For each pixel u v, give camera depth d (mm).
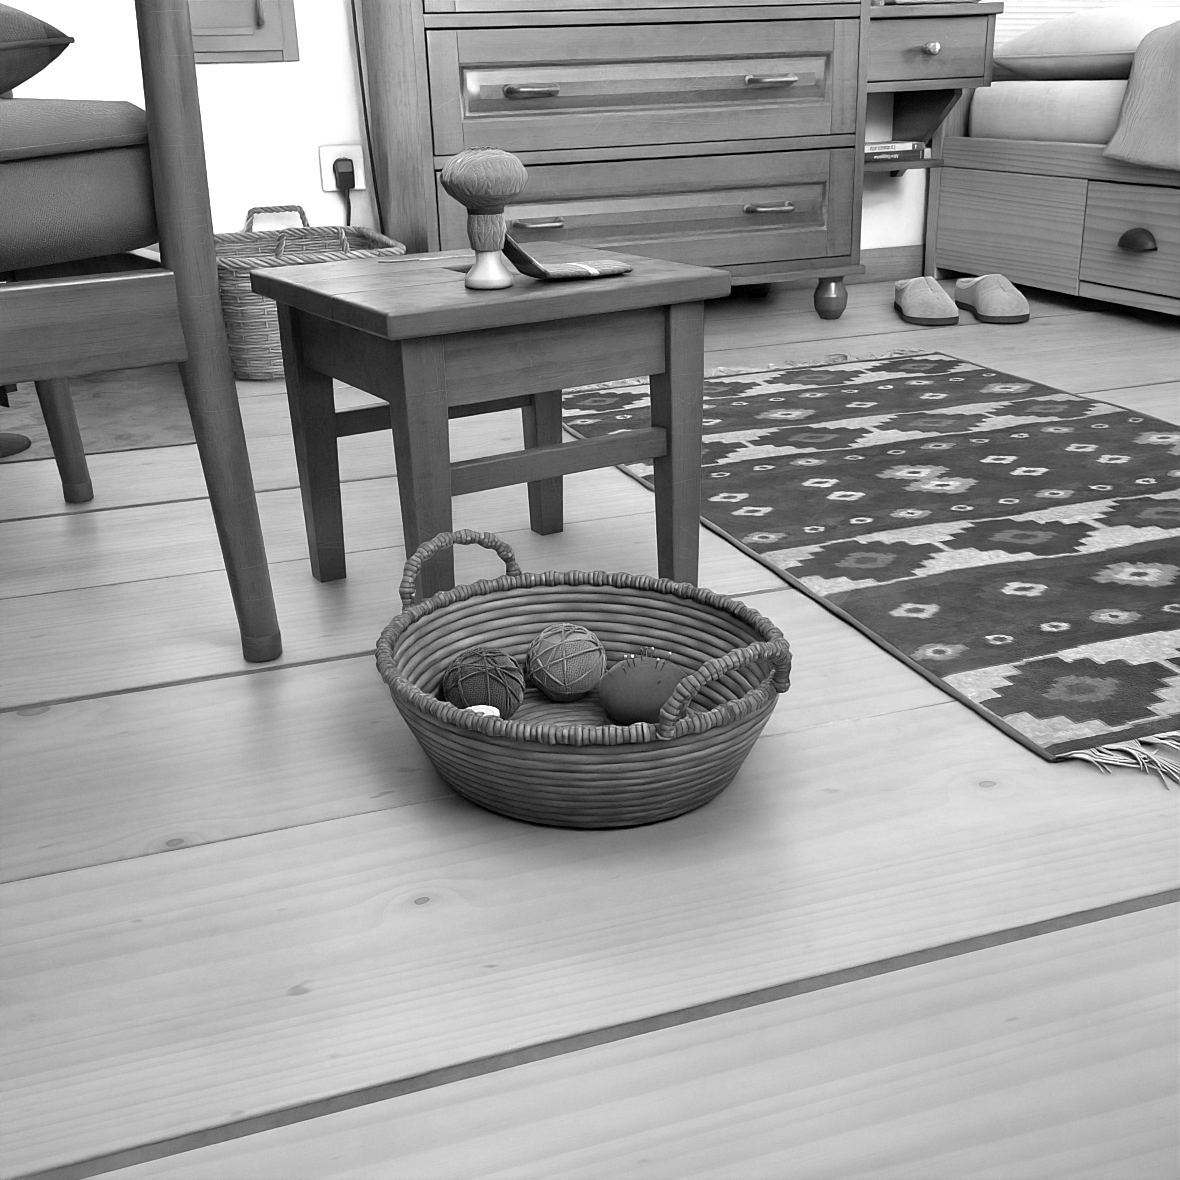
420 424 1108
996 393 2042
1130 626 1202
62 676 1186
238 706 1118
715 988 757
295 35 2580
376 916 832
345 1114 676
